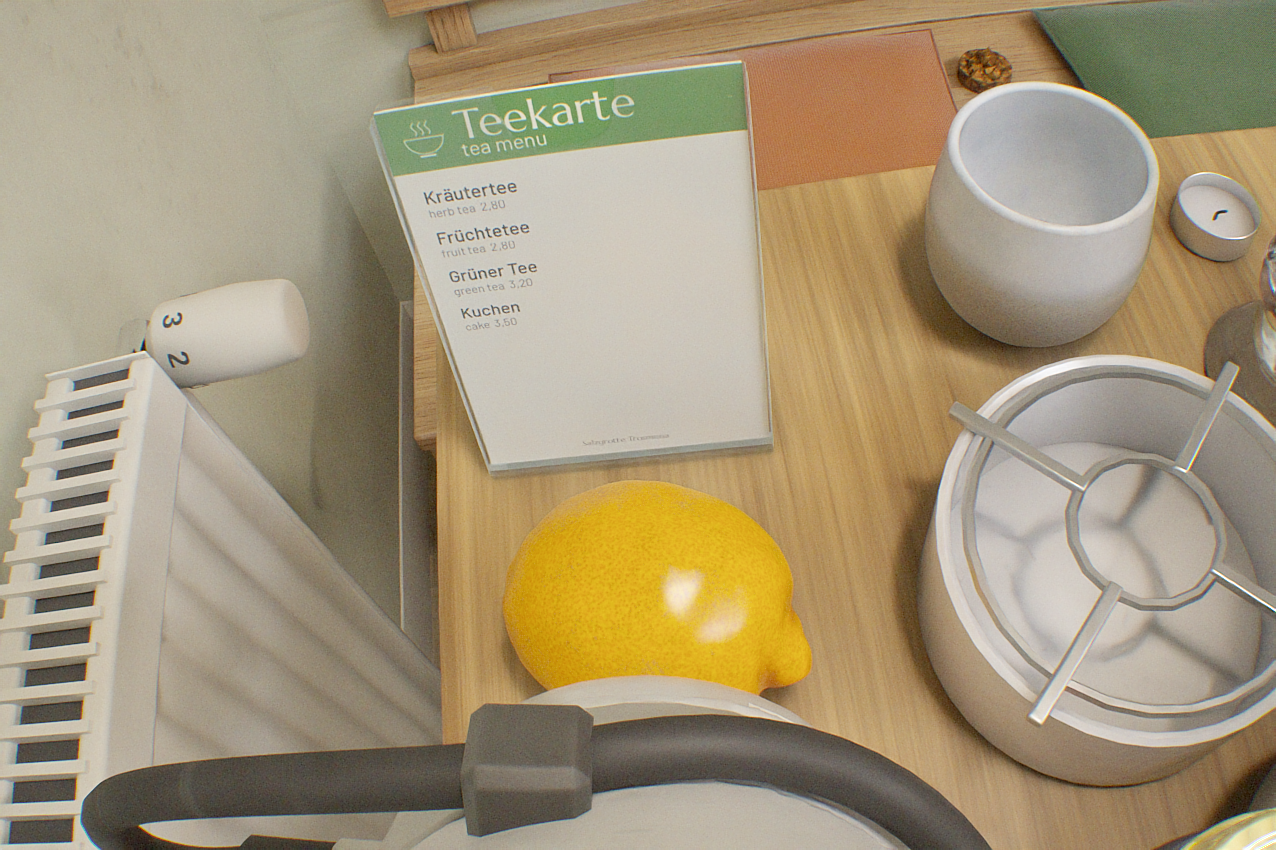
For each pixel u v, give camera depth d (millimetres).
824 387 384
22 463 426
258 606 521
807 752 97
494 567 366
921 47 856
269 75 927
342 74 994
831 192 434
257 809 97
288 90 978
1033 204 392
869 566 345
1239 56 794
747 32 942
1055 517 336
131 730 374
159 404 449
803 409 381
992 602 270
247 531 526
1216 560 264
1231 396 294
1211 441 313
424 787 93
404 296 1297
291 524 601
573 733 93
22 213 498
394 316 1267
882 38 861
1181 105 770
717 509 298
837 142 795
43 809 338
